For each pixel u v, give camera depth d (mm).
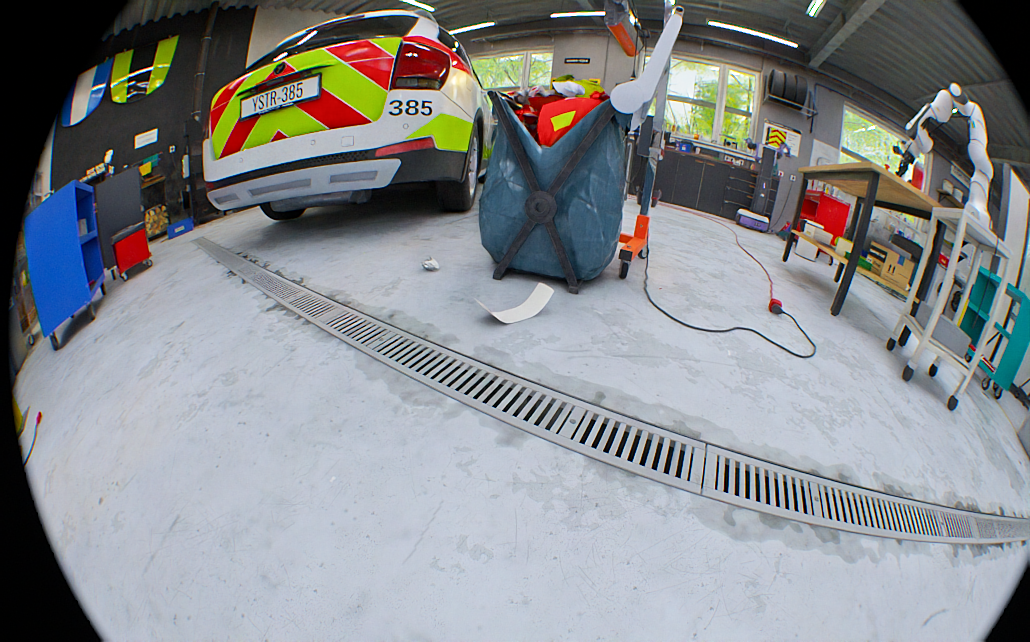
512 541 369
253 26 1990
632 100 715
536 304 930
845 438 539
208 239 1721
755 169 4544
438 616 268
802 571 298
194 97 1719
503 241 1085
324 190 1218
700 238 2402
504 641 253
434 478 439
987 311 867
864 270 1110
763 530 375
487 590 307
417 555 331
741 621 256
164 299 797
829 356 890
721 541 368
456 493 423
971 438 435
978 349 459
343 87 974
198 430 382
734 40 3519
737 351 851
